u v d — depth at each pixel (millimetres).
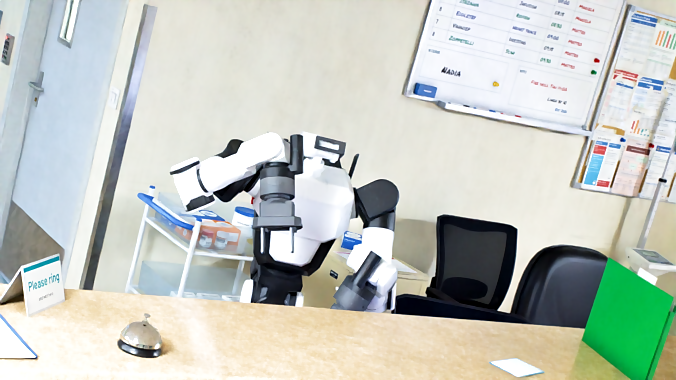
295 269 3376
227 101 5057
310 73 5207
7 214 6183
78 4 5638
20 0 6033
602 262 4221
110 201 4944
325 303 5178
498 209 5979
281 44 5093
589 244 6366
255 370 2193
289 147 2954
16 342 2021
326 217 3274
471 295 5698
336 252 5247
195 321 2385
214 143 5092
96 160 5031
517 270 6176
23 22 5941
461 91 5615
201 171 3008
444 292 5606
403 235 5743
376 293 3065
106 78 5009
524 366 2641
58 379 1962
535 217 6117
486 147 5814
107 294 2414
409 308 3733
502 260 5711
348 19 5211
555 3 5715
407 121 5538
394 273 3005
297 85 5195
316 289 5246
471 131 5738
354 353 2440
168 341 2229
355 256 3020
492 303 5732
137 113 4877
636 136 6251
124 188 4957
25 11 5932
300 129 5274
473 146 5773
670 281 6771
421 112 5560
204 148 5076
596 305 2976
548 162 6038
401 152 5579
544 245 6210
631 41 6025
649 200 6478
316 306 5233
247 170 2955
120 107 4876
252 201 3496
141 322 2134
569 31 5812
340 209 3265
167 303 2455
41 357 1993
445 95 5578
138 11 4825
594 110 6075
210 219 4830
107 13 5345
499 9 5568
